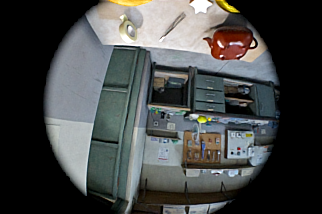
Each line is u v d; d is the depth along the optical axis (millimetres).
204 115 1648
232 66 1680
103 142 1158
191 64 1793
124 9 231
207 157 2005
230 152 1954
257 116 1656
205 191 1865
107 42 349
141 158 1842
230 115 1611
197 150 2034
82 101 325
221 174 1949
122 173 1132
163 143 2071
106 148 1176
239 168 1788
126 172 1137
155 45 352
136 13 242
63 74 237
